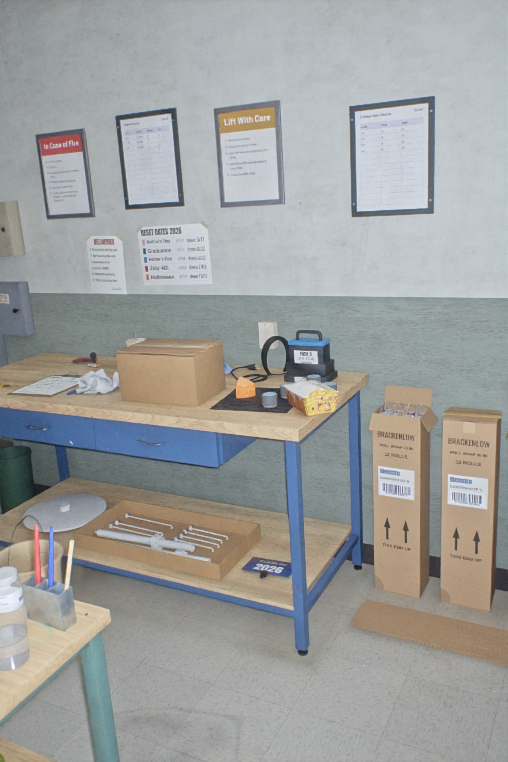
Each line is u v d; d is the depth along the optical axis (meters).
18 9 3.165
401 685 2.336
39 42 3.161
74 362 3.370
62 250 3.431
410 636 2.562
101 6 2.965
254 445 3.215
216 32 2.759
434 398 2.752
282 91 2.700
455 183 2.498
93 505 3.362
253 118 2.776
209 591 2.648
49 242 3.455
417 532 2.736
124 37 2.954
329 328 2.880
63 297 3.511
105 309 3.406
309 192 2.761
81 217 3.303
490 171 2.434
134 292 3.296
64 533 3.145
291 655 2.523
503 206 2.445
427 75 2.444
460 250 2.553
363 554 3.097
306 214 2.791
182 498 3.430
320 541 2.923
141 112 2.998
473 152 2.442
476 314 2.589
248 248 2.953
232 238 2.976
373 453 2.738
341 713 2.229
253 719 2.228
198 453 2.481
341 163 2.670
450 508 2.656
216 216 2.982
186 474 3.452
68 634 1.308
